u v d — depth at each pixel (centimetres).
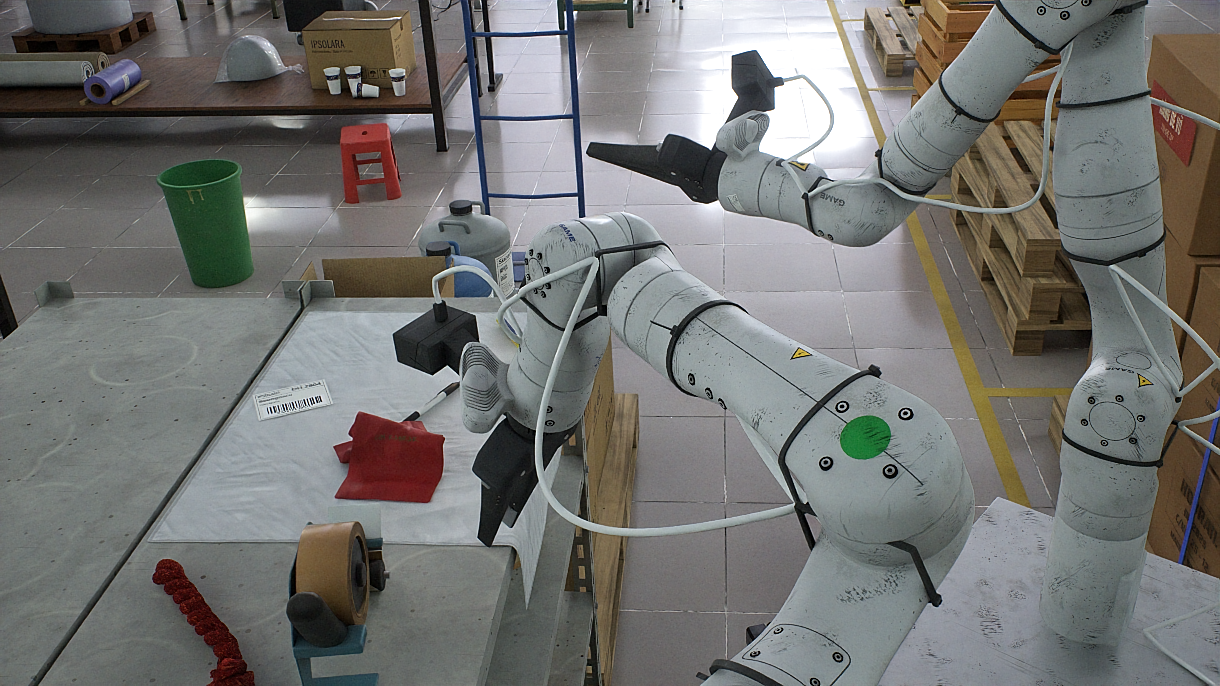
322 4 742.5
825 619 65.8
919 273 419.8
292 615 97.0
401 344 103.7
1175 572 134.6
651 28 766.1
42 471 146.0
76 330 180.4
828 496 63.5
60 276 447.8
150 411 157.9
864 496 62.2
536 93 643.7
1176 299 246.9
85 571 128.1
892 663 123.5
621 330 81.1
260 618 120.1
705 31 753.0
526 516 135.0
